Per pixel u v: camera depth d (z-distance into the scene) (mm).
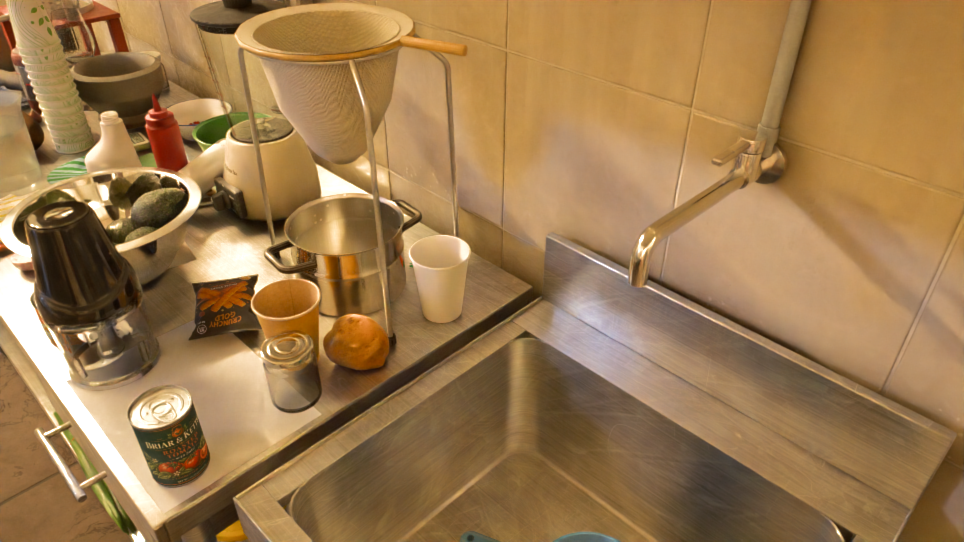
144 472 830
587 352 1012
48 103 1451
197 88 1822
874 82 676
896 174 698
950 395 749
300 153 1271
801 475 838
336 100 883
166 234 1032
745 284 875
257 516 783
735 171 746
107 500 1510
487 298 1114
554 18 916
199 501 803
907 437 765
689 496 940
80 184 1164
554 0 904
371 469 907
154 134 1263
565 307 1082
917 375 766
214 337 1029
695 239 901
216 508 827
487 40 1017
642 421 949
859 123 702
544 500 1083
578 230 1045
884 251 736
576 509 1071
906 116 669
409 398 933
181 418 768
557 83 957
